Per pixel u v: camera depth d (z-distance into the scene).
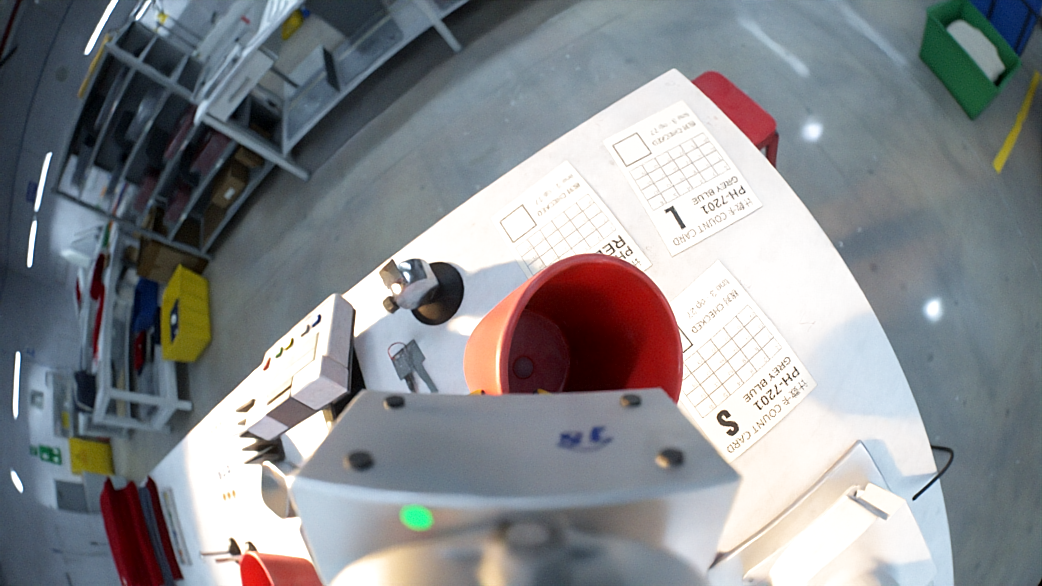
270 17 1.390
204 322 2.317
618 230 0.376
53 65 1.735
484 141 1.667
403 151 1.868
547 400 0.115
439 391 0.411
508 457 0.083
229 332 2.208
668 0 1.487
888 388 0.227
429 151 1.789
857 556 0.143
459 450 0.086
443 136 1.780
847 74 1.049
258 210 2.400
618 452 0.084
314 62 2.526
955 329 0.690
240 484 0.526
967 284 0.685
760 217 0.321
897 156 0.909
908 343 0.789
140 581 0.459
